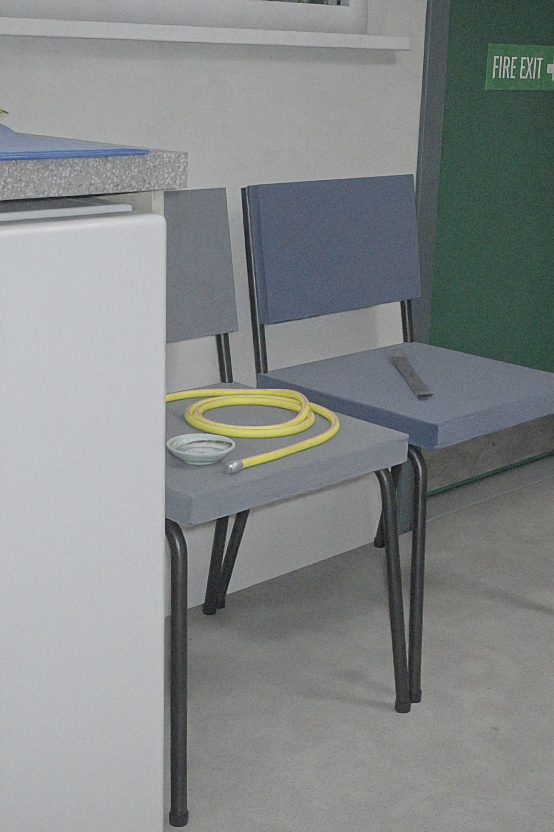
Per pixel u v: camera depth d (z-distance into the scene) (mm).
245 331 2315
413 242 2441
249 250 2185
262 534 2473
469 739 1950
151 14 2068
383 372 2254
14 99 1870
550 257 3134
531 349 3168
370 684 2110
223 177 2192
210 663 2164
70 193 1259
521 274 3062
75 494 1351
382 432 1895
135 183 1313
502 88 2840
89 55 1944
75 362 1311
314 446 1817
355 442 1842
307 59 2269
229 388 2063
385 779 1834
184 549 1646
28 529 1317
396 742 1934
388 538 1944
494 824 1735
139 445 1399
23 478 1298
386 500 1927
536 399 2138
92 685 1431
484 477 3160
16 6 1893
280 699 2052
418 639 2036
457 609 2408
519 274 3056
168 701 2034
